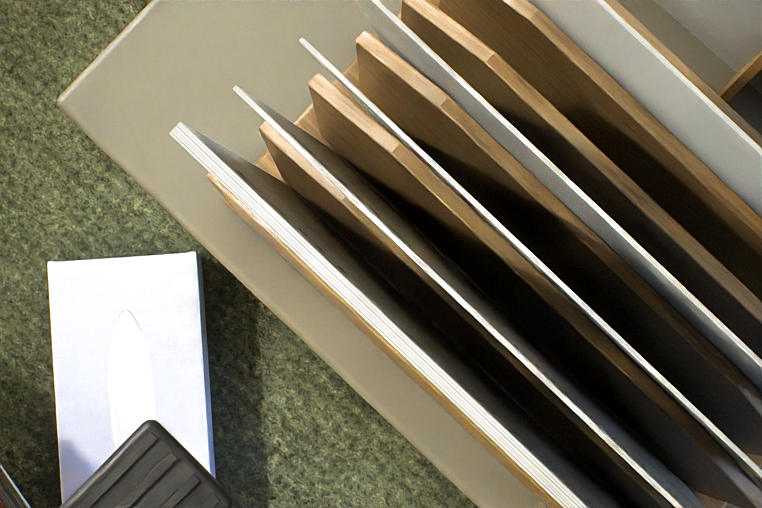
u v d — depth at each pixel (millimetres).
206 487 1148
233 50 868
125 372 1533
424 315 851
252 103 558
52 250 1584
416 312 808
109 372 1533
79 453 1530
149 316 1536
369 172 811
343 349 860
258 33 868
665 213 704
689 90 563
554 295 678
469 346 787
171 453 1148
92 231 1585
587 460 801
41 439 1575
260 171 742
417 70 739
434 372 553
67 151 1588
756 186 641
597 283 749
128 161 865
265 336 1580
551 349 828
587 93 745
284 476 1574
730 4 786
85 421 1531
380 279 797
